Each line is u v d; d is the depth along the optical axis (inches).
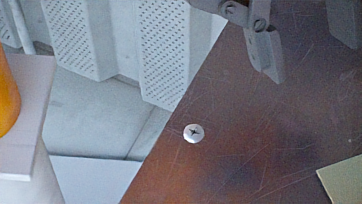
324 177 19.89
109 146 53.89
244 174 20.15
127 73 55.85
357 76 21.93
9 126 26.73
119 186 51.60
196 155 20.46
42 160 30.49
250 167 20.26
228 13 16.60
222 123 21.02
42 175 30.96
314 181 20.04
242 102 21.41
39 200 31.85
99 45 52.20
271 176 20.12
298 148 20.59
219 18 44.82
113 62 54.84
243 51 22.41
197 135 20.65
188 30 44.88
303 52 22.40
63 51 54.53
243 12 16.84
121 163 52.59
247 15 16.92
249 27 16.95
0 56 24.33
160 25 45.78
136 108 55.67
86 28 50.23
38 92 27.79
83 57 53.88
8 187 29.22
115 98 56.15
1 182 28.65
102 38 51.71
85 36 51.19
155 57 49.23
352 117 21.15
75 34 54.63
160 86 55.26
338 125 21.00
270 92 21.61
